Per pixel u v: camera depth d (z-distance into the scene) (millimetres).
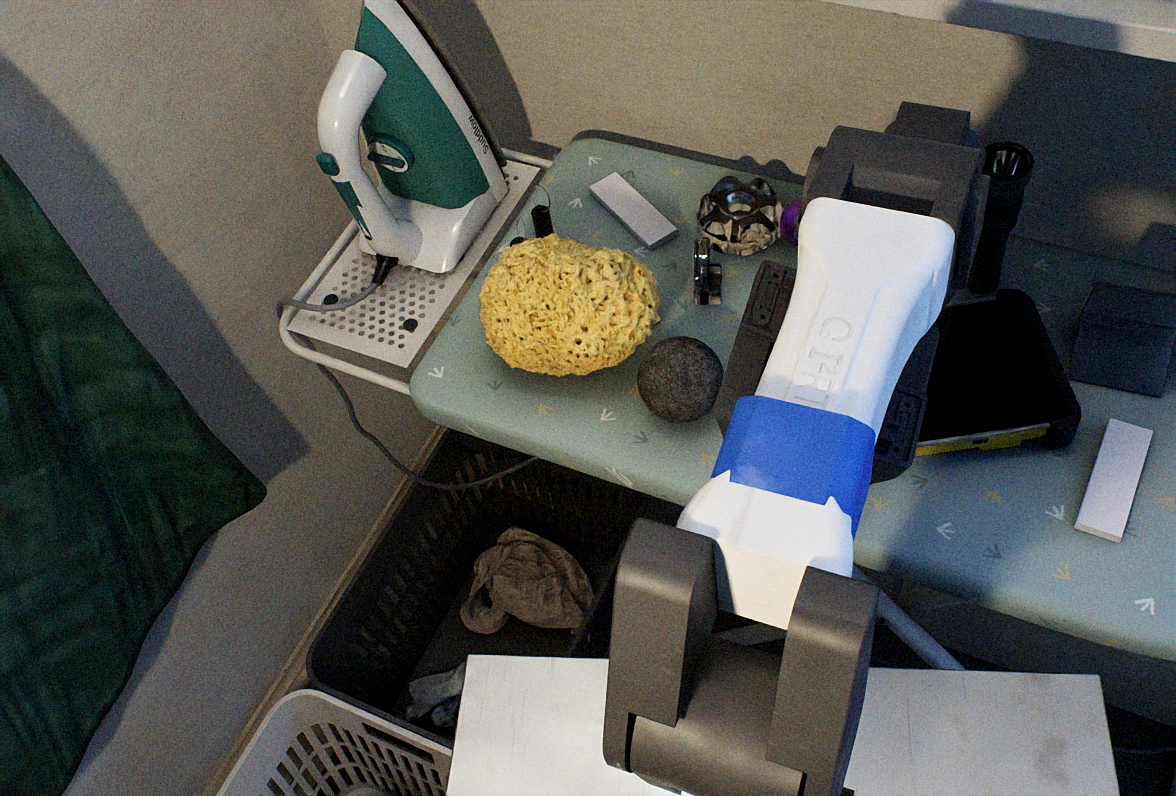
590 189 1152
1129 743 1625
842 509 440
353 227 1207
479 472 1853
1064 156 1012
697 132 1181
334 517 1623
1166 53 690
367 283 1157
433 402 1034
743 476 449
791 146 1141
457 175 1119
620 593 436
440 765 1518
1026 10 708
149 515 1181
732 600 469
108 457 1108
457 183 1125
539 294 956
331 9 1280
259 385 1388
